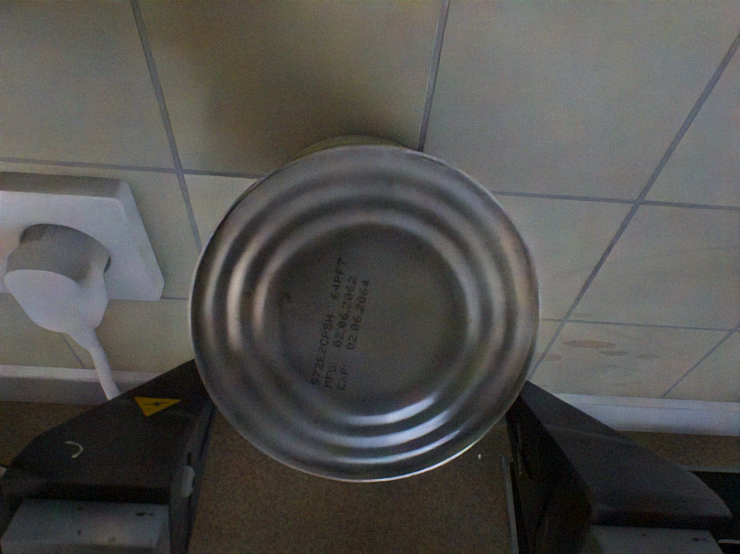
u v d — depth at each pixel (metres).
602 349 0.375
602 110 0.228
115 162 0.255
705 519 0.110
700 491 0.115
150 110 0.232
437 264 0.131
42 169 0.259
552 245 0.294
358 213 0.127
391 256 0.130
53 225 0.272
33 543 0.092
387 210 0.127
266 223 0.126
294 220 0.126
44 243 0.264
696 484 0.117
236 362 0.134
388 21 0.200
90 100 0.229
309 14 0.199
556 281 0.318
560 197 0.266
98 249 0.282
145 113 0.233
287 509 0.399
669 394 0.425
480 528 0.401
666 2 0.193
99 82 0.222
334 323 0.133
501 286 0.133
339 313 0.132
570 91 0.221
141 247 0.287
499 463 0.428
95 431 0.111
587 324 0.352
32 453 0.102
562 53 0.209
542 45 0.206
